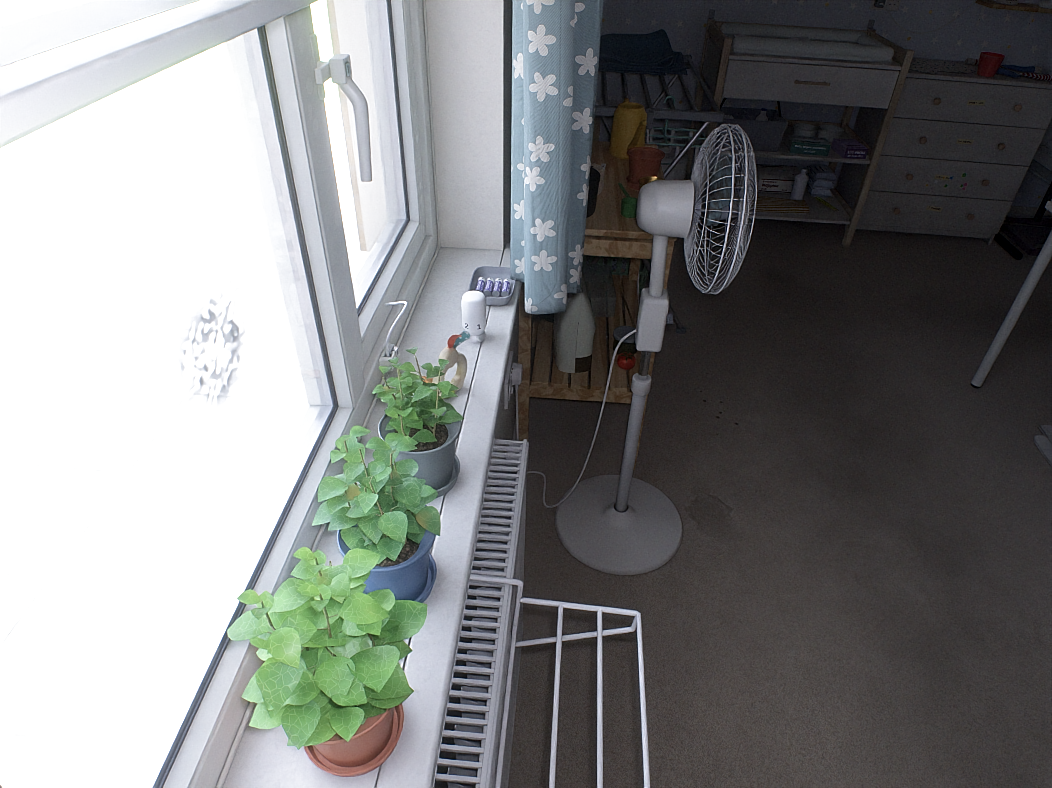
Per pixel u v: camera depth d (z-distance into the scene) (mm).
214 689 589
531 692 1549
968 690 1562
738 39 2957
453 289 1275
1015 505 2043
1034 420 2376
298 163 693
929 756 1440
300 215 727
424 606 575
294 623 483
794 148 3226
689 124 3677
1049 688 1565
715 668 1605
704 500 2038
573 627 1687
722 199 1188
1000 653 1640
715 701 1539
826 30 3220
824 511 2012
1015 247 3545
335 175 814
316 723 497
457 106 1234
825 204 3516
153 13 286
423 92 1181
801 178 3477
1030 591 1789
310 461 813
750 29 3238
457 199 1350
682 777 1404
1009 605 1753
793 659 1625
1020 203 3779
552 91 949
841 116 3578
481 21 1140
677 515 1959
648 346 1522
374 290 1063
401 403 773
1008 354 2714
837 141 3257
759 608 1740
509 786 1384
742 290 3074
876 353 2693
